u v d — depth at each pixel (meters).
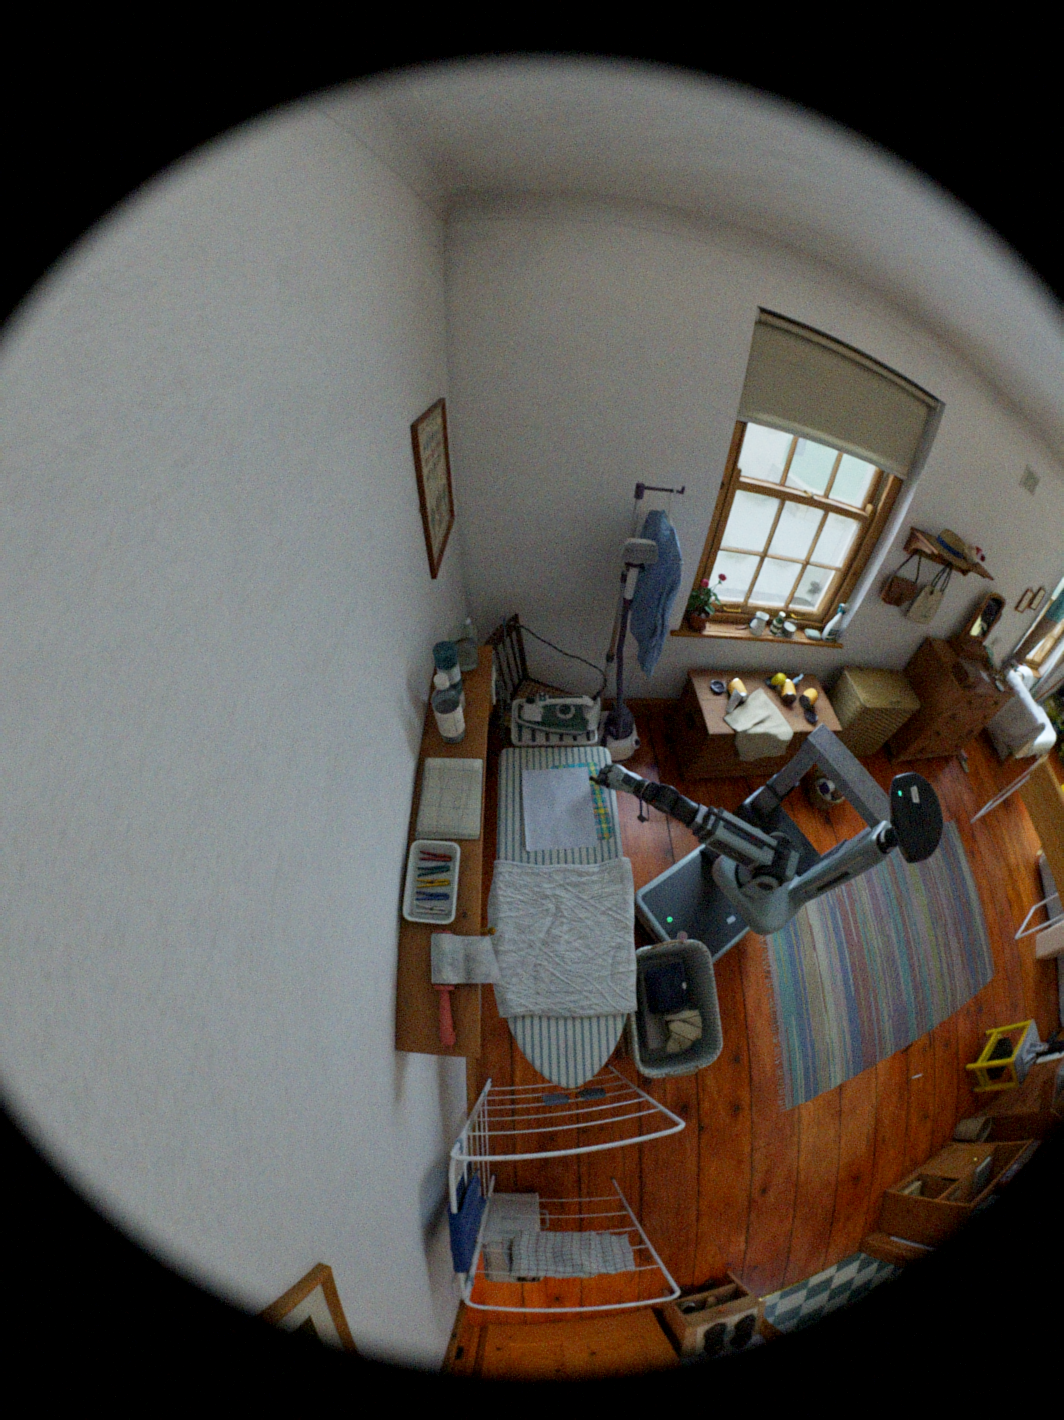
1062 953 0.930
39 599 0.098
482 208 0.556
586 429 1.269
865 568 1.760
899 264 0.276
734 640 2.119
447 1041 0.610
